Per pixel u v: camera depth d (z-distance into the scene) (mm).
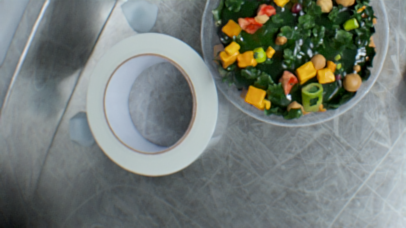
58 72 342
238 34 318
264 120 365
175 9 391
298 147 358
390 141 355
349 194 347
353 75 302
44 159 360
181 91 374
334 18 315
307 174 352
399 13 381
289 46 313
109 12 391
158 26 389
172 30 387
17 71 284
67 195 354
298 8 314
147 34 338
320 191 348
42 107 333
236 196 350
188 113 369
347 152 355
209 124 319
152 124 368
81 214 349
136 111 371
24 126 312
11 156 300
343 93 310
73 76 369
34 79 309
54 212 349
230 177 355
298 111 301
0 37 279
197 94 325
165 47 335
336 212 343
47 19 301
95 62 383
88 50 379
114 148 317
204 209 349
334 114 363
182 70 330
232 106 369
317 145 358
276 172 354
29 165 334
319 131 361
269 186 351
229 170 356
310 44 313
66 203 352
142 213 349
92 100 327
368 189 347
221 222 345
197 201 350
